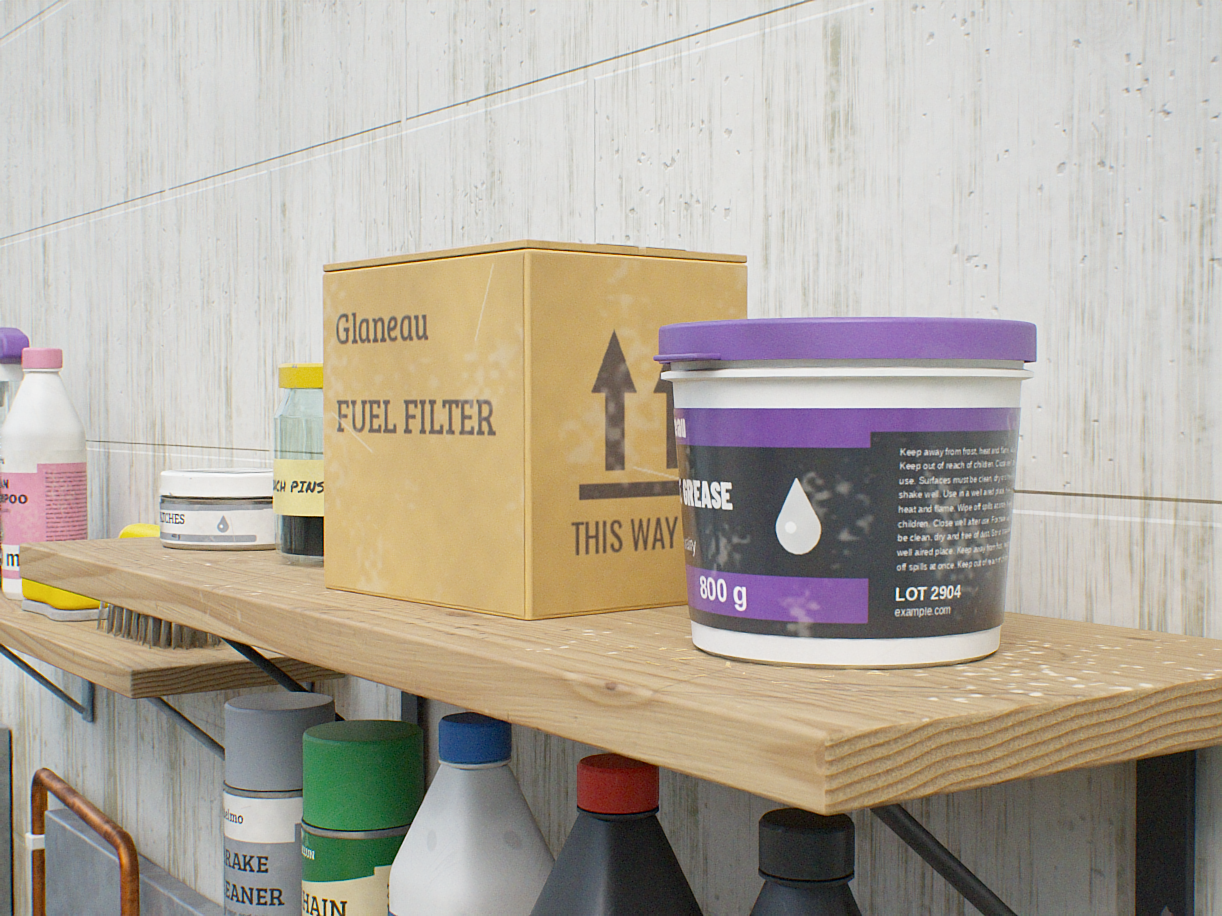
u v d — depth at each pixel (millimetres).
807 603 550
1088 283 674
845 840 610
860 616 547
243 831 983
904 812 562
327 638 694
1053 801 694
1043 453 694
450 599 717
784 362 545
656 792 715
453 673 608
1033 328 572
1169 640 618
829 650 550
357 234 1206
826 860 605
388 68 1162
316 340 1266
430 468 726
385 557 756
